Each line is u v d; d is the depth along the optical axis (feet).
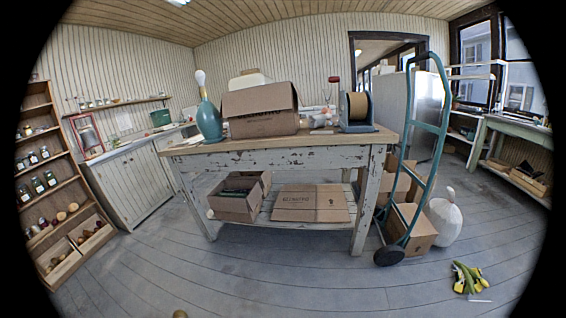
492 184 3.614
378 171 2.026
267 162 2.334
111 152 3.473
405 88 4.878
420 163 6.241
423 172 5.485
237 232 4.051
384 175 3.200
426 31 5.673
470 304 1.246
